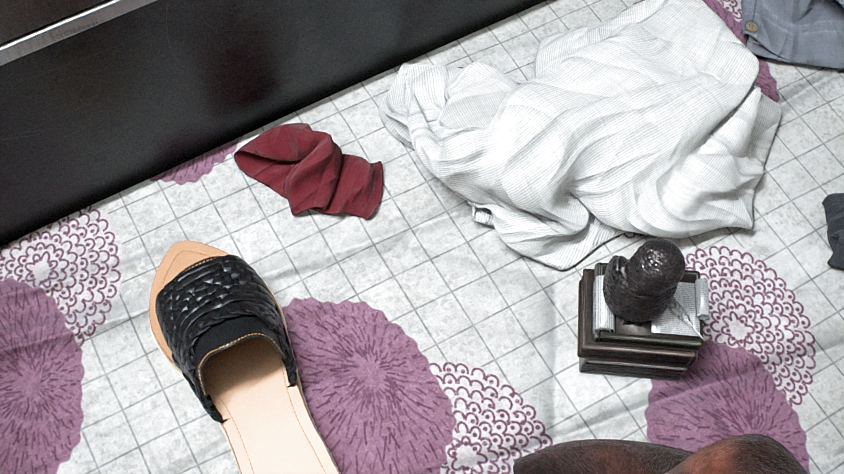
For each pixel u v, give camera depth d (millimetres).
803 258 824
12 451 725
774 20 926
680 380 768
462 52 921
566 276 810
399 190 846
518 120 777
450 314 791
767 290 808
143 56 731
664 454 680
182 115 810
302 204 823
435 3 872
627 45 840
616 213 802
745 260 822
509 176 769
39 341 769
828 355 781
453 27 917
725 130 816
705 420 752
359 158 842
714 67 837
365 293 798
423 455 734
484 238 825
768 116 870
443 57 918
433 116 858
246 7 749
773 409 758
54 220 828
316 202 819
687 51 854
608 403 757
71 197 816
